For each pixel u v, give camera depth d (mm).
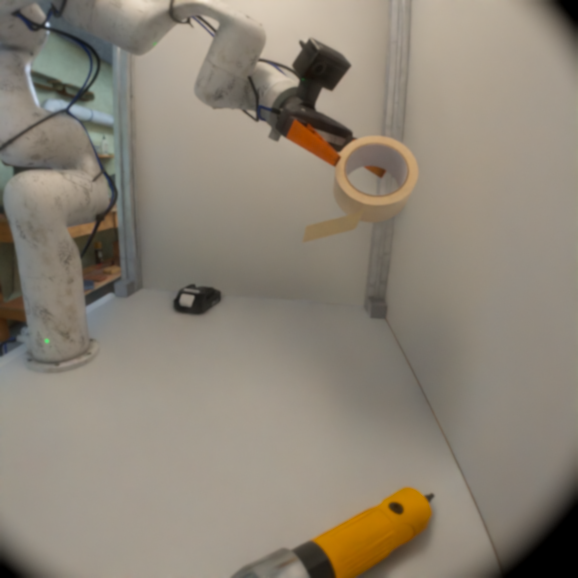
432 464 367
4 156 473
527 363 265
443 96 489
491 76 343
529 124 276
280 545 277
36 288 500
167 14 461
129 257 887
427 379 497
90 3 453
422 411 463
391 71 698
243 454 383
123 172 845
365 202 373
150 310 794
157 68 803
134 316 757
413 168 378
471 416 351
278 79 505
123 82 783
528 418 253
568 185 227
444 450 388
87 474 339
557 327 232
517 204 296
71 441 384
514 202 302
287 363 584
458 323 409
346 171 415
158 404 465
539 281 259
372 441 407
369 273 818
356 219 386
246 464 369
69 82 2681
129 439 396
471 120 396
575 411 201
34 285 499
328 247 846
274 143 807
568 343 218
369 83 745
